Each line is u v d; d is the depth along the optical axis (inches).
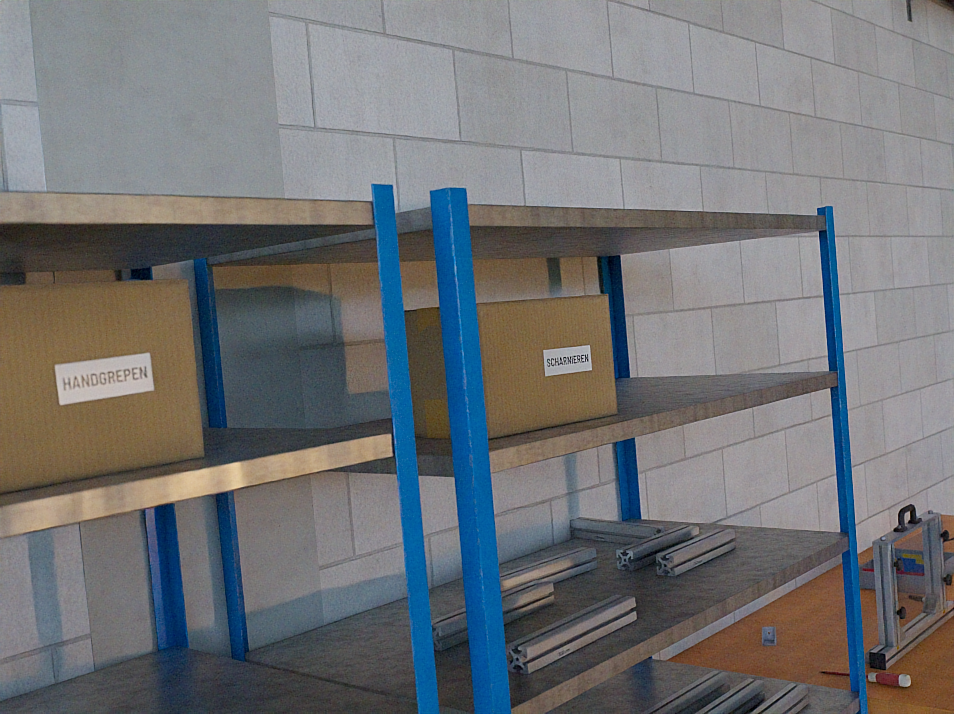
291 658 70.29
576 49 104.22
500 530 93.20
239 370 73.54
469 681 62.96
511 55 96.80
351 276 81.59
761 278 130.79
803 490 137.15
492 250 80.06
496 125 94.87
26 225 39.63
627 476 106.83
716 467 121.02
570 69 103.36
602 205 106.43
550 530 98.35
